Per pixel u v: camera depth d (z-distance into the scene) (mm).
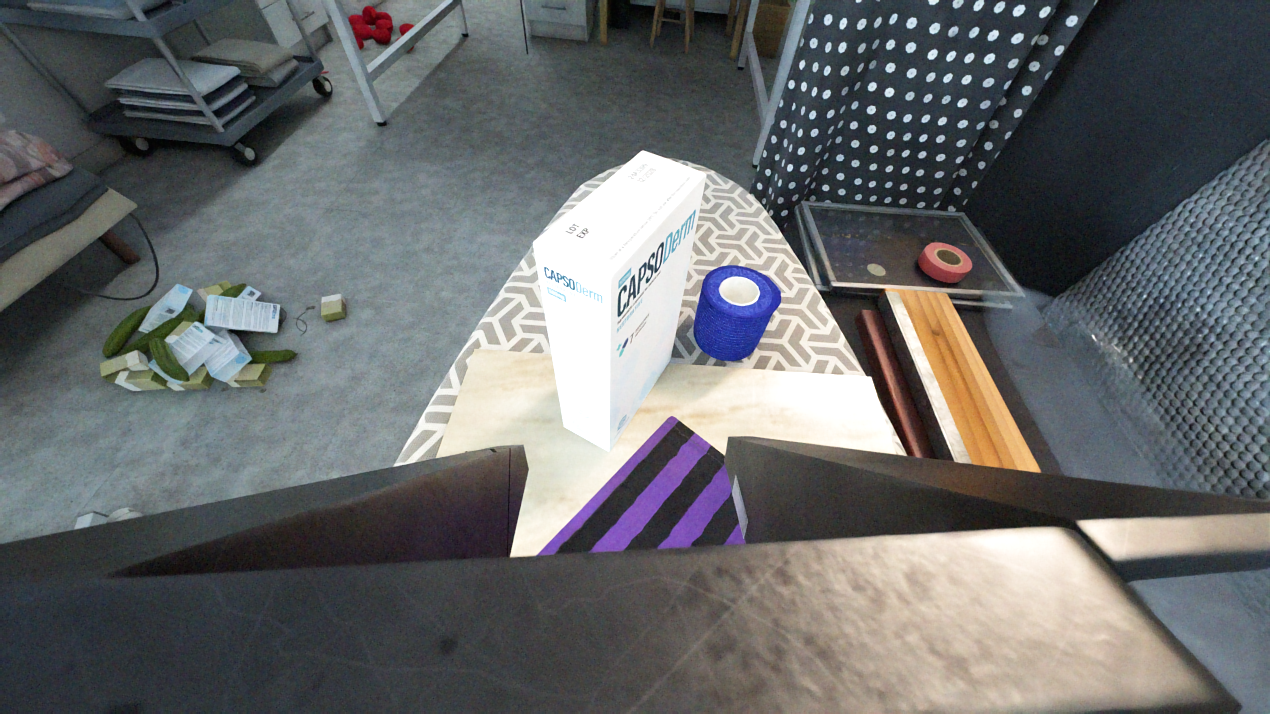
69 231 1159
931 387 448
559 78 2597
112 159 1750
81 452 1065
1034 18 650
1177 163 634
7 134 1107
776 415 302
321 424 1161
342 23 1769
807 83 753
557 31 2957
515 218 1759
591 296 170
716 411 300
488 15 3140
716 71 2868
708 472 272
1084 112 775
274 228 1604
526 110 2320
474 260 1591
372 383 1249
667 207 185
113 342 1226
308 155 1902
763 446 89
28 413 1112
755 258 407
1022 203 888
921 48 693
